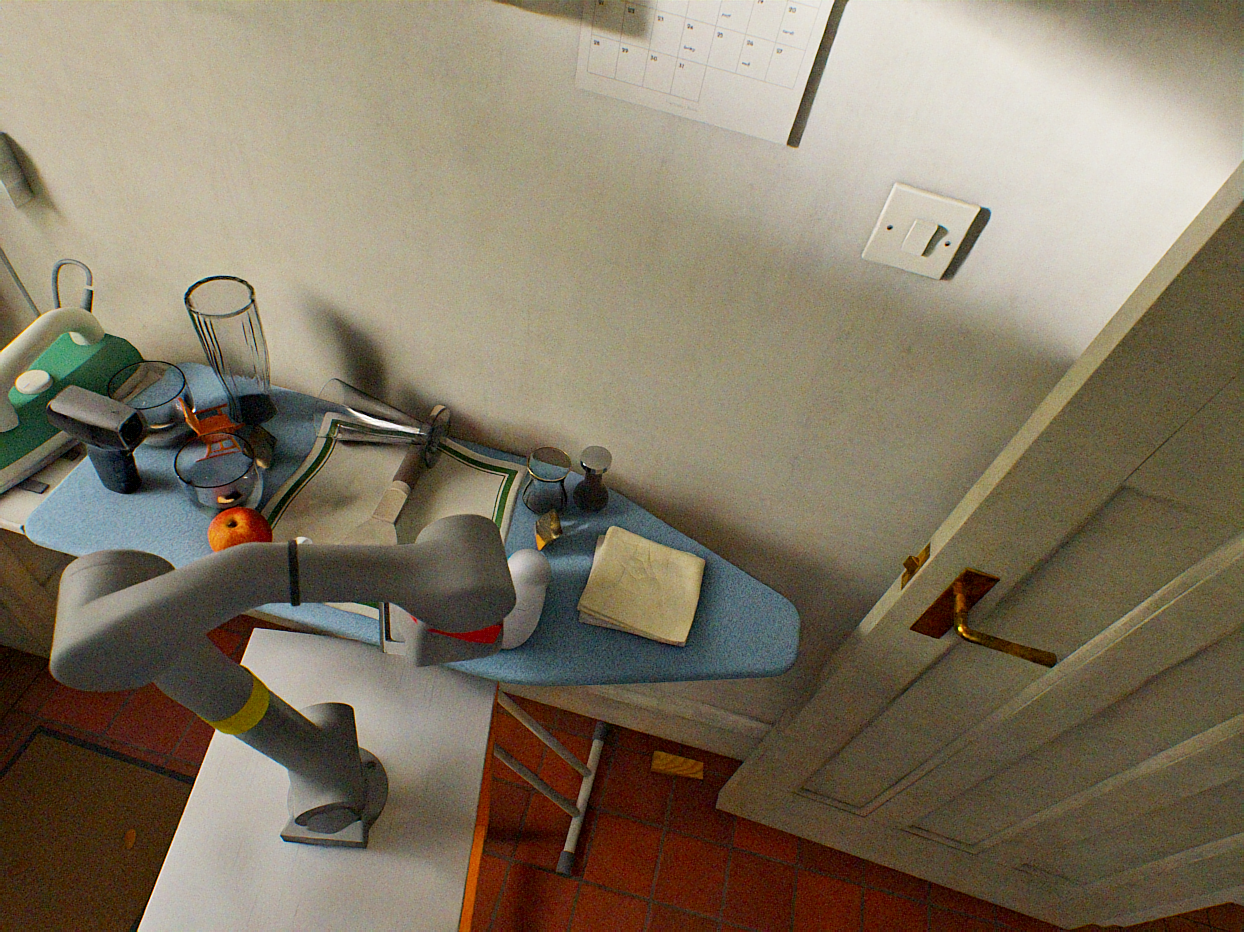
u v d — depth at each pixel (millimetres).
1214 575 818
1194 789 1133
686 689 1648
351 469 1062
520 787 1692
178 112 869
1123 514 808
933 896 1689
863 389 945
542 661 934
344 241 954
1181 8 597
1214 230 572
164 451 1030
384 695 944
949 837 1529
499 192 854
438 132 816
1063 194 719
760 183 779
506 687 1800
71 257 1085
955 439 970
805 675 1492
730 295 887
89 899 1432
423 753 909
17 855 1457
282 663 947
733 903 1615
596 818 1677
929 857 1599
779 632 1014
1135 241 736
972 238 771
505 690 1814
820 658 1433
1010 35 635
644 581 1014
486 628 603
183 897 781
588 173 813
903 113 698
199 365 1134
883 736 1299
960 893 1702
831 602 1292
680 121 750
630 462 1143
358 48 767
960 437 966
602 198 831
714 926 1582
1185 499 756
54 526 937
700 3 664
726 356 955
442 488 1067
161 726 1646
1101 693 1025
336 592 513
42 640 1633
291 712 678
